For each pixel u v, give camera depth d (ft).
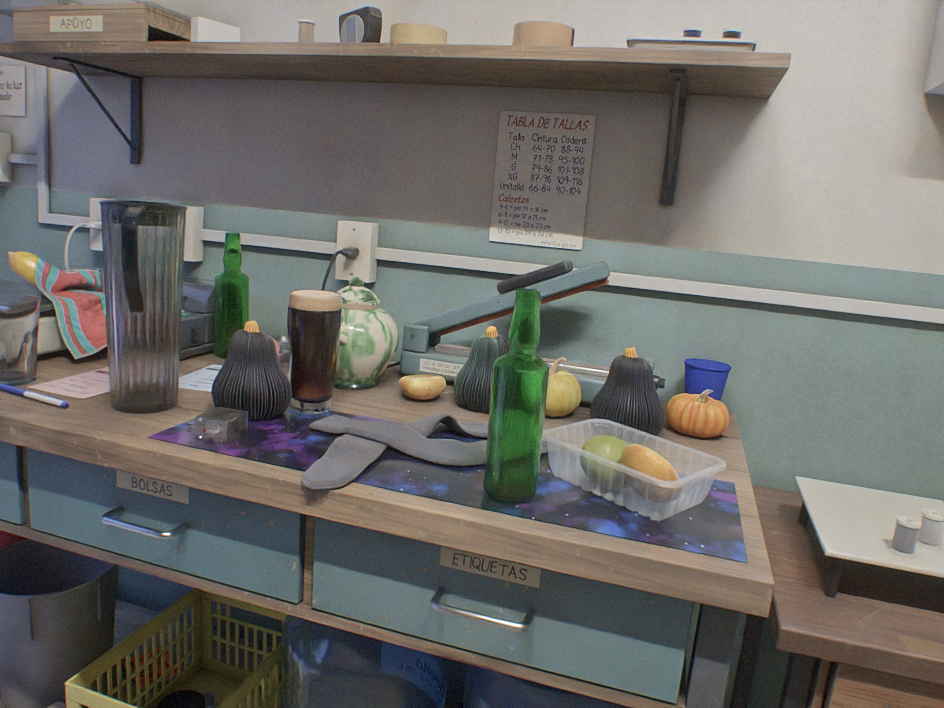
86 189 4.961
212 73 4.302
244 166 4.553
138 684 4.122
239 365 3.016
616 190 3.891
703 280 3.830
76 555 4.665
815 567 2.975
